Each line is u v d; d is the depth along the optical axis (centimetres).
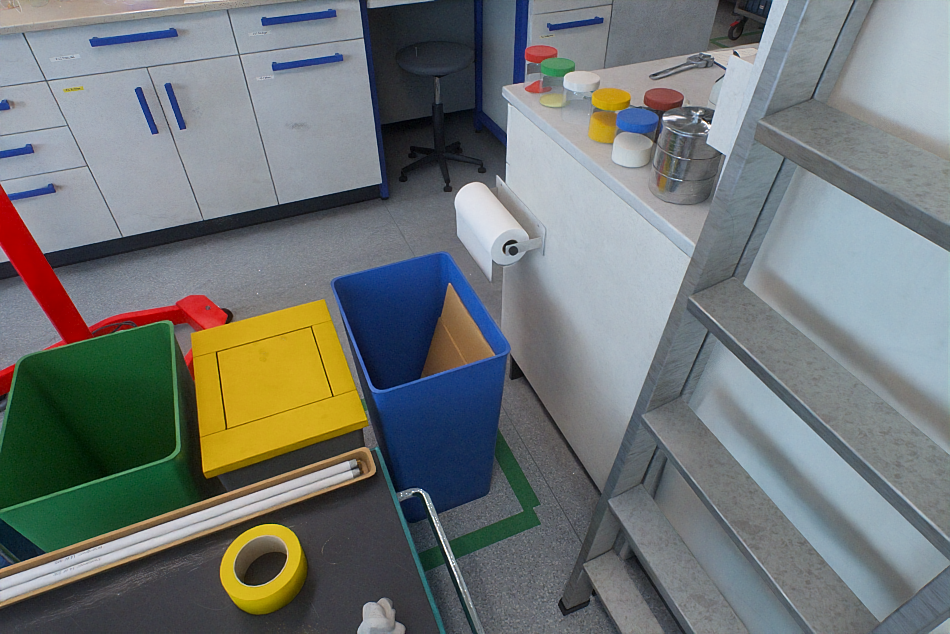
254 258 238.8
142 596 83.7
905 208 48.8
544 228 135.4
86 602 83.2
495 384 125.9
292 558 82.8
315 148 238.5
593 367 132.0
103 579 85.6
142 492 104.9
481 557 145.9
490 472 151.3
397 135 321.5
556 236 131.7
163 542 88.1
